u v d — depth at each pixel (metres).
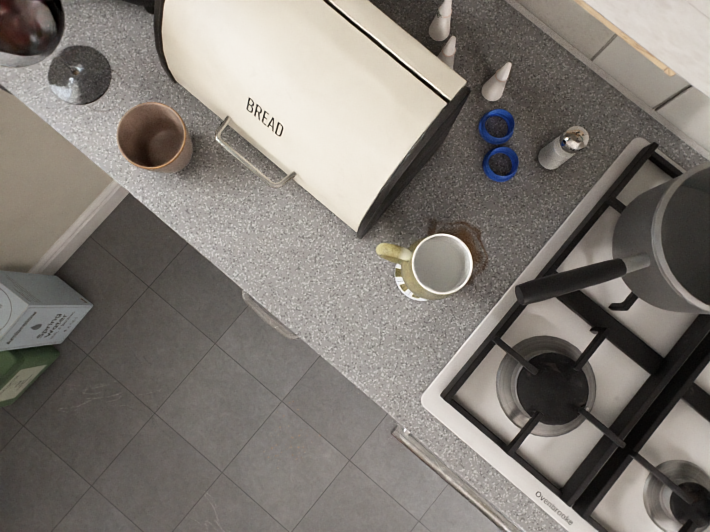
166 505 1.496
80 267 1.552
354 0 0.500
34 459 1.503
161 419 1.516
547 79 0.670
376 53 0.499
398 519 1.499
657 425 0.598
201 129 0.660
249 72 0.539
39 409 1.515
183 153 0.595
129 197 1.571
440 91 0.493
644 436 0.597
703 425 0.629
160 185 0.653
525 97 0.668
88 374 1.525
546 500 0.619
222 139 0.659
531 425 0.585
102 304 1.543
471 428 0.626
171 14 0.549
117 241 1.560
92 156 0.656
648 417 0.612
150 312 1.542
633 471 0.623
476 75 0.670
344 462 1.511
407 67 0.550
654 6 0.209
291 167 0.607
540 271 0.643
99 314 1.540
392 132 0.505
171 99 0.663
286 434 1.516
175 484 1.501
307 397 1.526
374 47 0.499
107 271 1.552
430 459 0.808
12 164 1.124
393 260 0.542
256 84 0.542
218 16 0.525
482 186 0.658
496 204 0.656
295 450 1.512
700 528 0.616
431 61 0.495
